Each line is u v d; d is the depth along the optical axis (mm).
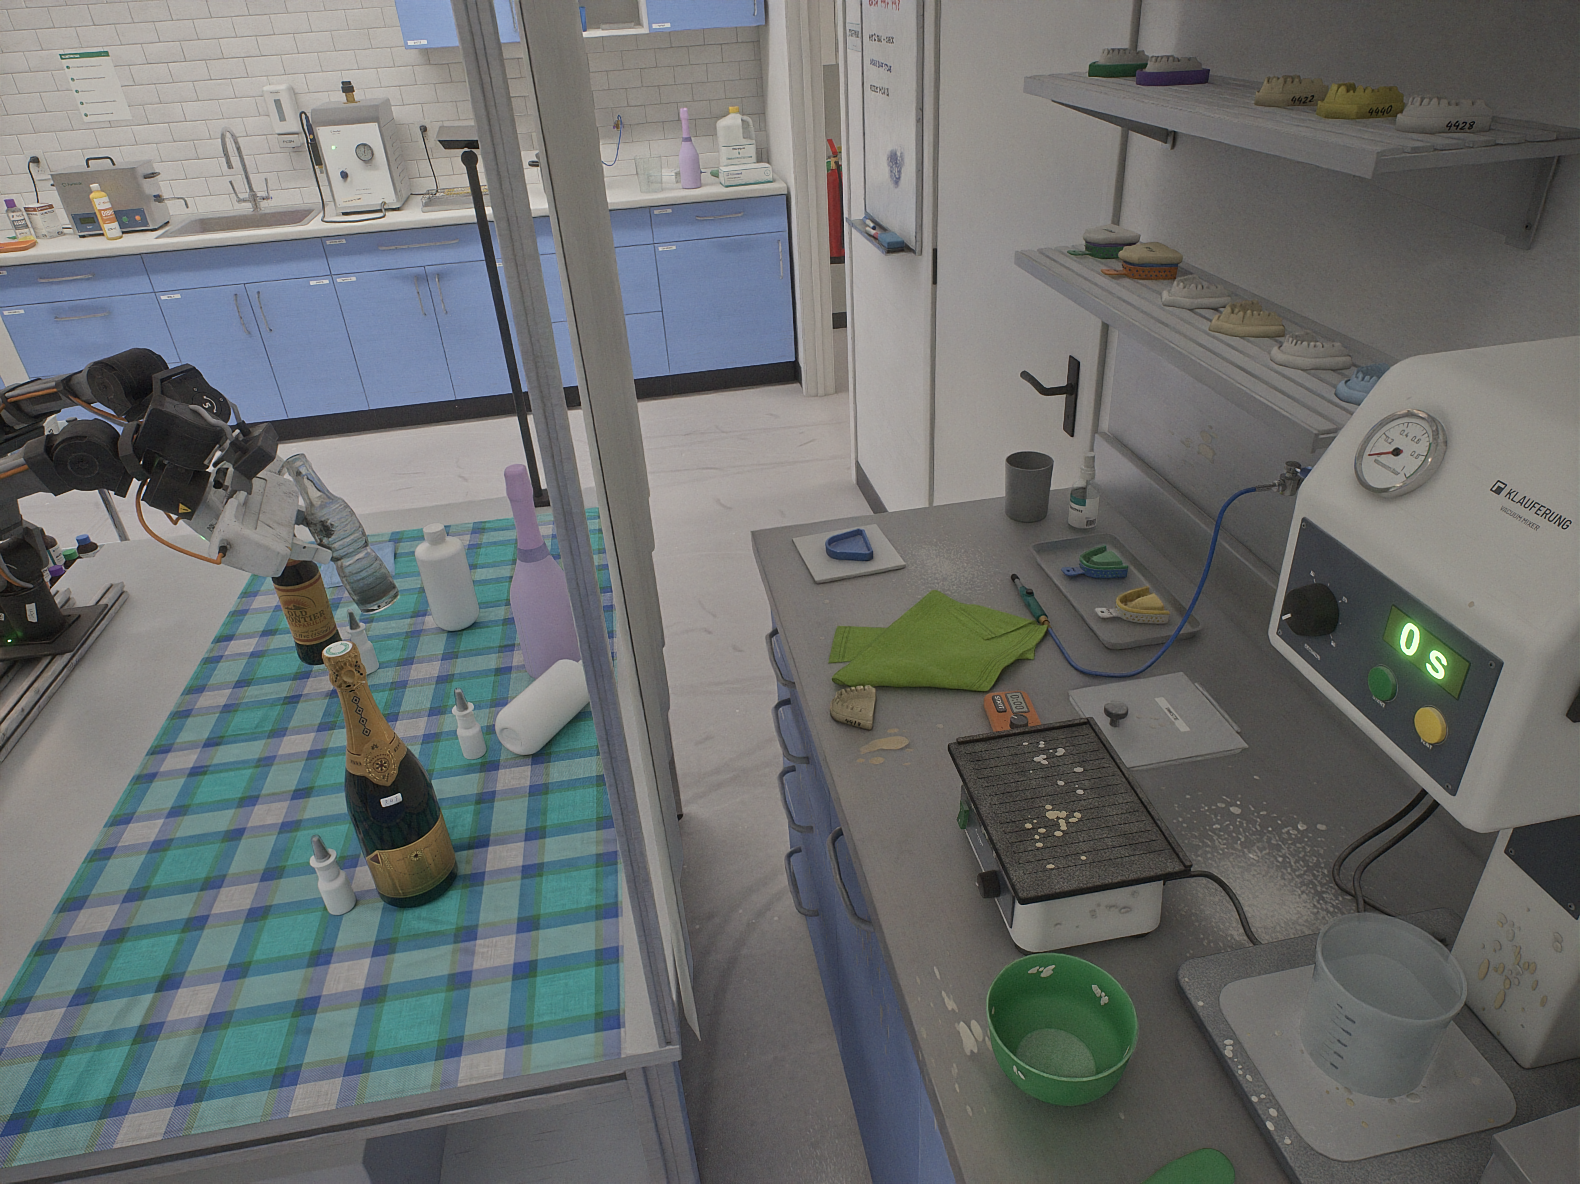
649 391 4956
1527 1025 838
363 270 4383
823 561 1673
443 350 4611
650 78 4754
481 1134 1581
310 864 1209
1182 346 1171
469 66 547
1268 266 1321
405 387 4660
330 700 1488
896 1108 1273
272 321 4416
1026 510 1752
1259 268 1340
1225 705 1317
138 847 1249
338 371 4570
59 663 1561
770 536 1773
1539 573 533
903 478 3316
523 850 1210
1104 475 1816
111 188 4240
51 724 1476
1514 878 830
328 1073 974
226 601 1751
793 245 4668
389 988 1053
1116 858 966
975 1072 903
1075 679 1380
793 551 1723
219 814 1292
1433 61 1019
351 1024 1019
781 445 4393
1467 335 1026
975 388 2509
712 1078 1899
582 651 742
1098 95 1261
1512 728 548
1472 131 872
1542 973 815
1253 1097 846
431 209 4392
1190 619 1466
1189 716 1293
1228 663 1393
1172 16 1452
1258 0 1265
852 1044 1616
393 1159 1340
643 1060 982
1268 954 965
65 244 4220
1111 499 1802
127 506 4214
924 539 1735
